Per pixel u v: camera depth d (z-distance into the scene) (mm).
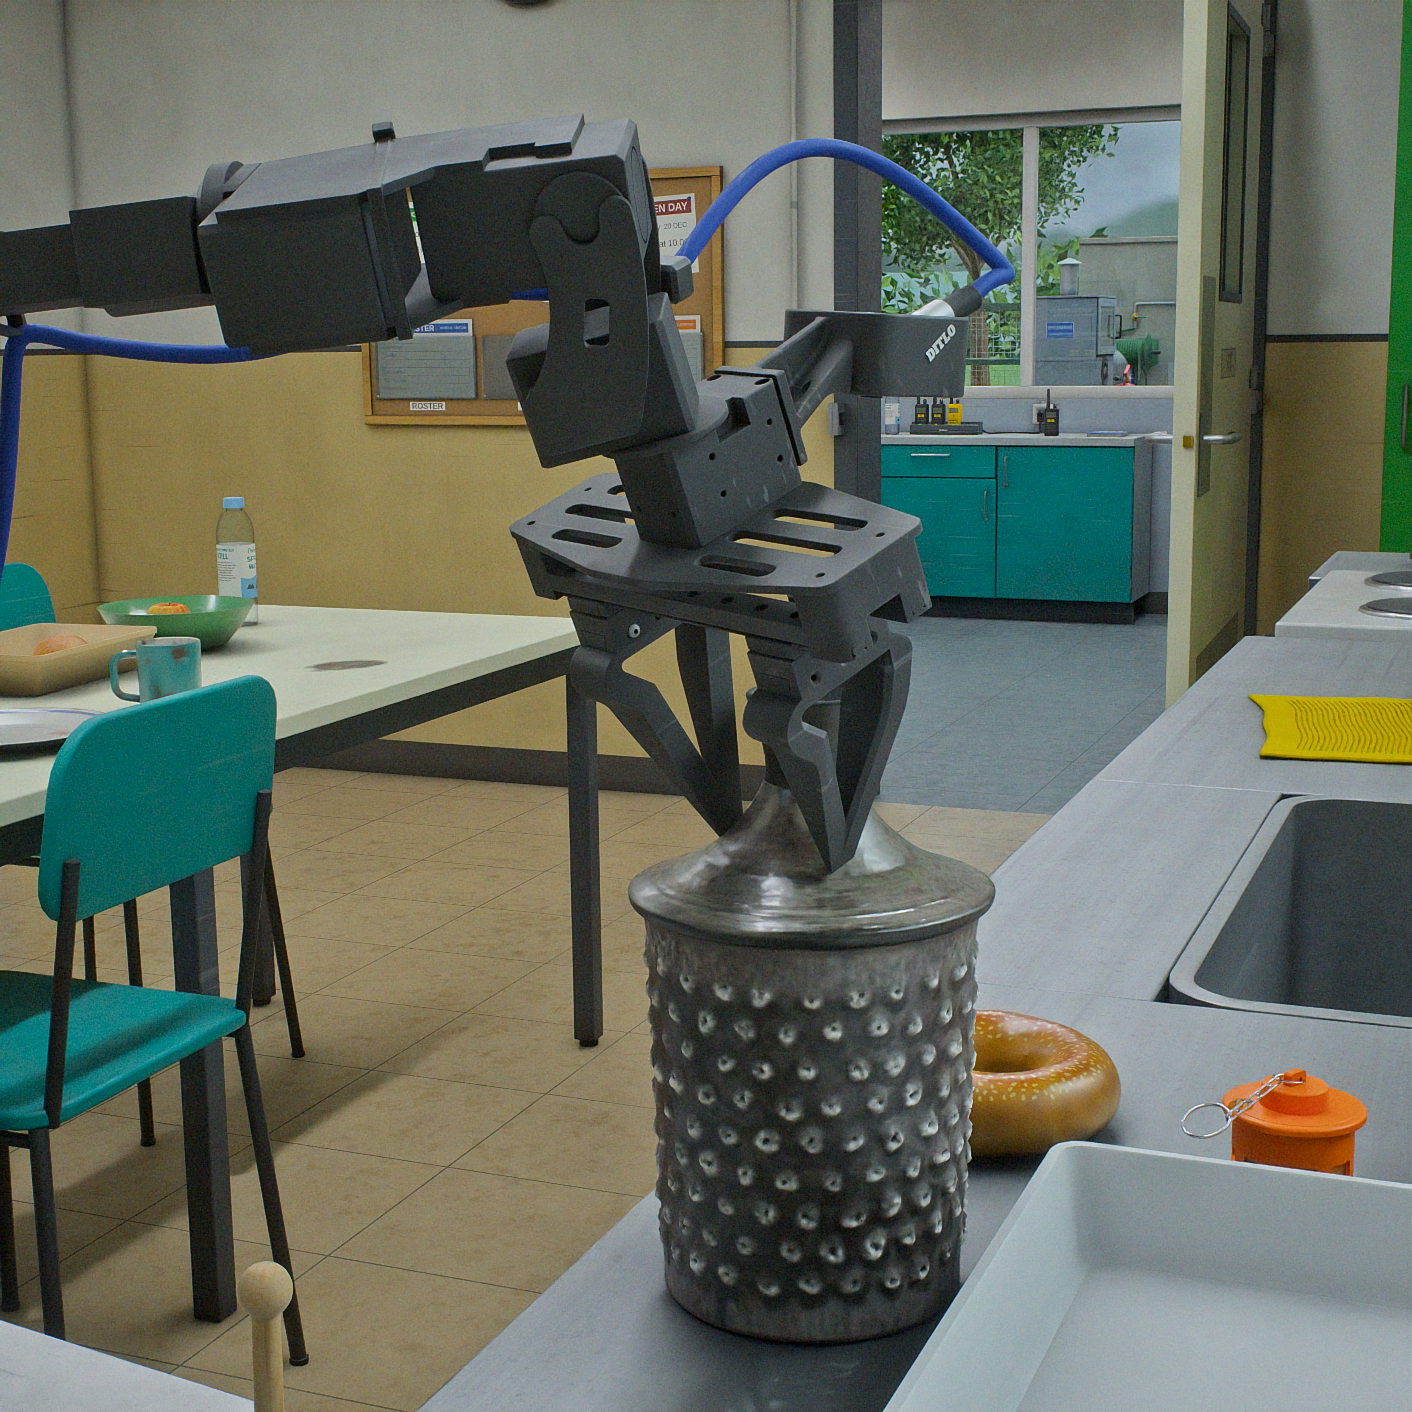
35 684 2824
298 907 4592
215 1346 2576
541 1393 633
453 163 556
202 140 5908
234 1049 3667
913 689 7375
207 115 5889
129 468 6184
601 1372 646
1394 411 4279
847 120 5199
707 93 5329
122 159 6018
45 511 6054
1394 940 1435
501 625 3506
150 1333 2612
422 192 559
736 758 691
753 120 5296
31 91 5905
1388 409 4283
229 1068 3570
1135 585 8988
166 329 6057
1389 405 4281
